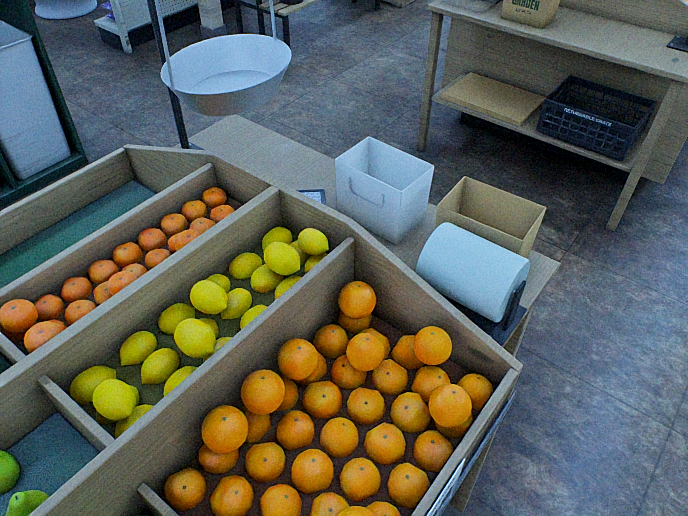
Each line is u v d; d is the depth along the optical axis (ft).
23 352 3.379
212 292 3.373
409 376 3.743
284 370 3.433
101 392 2.879
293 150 5.473
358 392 3.509
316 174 5.195
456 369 3.785
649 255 8.063
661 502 5.553
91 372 3.190
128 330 3.414
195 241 3.623
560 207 8.824
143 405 3.063
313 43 13.050
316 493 3.183
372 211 4.465
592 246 8.189
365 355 3.451
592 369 6.665
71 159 9.380
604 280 7.704
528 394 6.416
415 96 11.307
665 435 6.066
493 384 3.752
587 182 9.295
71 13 13.960
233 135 5.656
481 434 3.367
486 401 3.542
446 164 9.633
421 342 3.517
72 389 3.129
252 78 4.466
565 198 8.987
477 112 8.841
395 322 4.063
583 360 6.756
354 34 13.424
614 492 5.621
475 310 3.717
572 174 9.451
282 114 10.774
